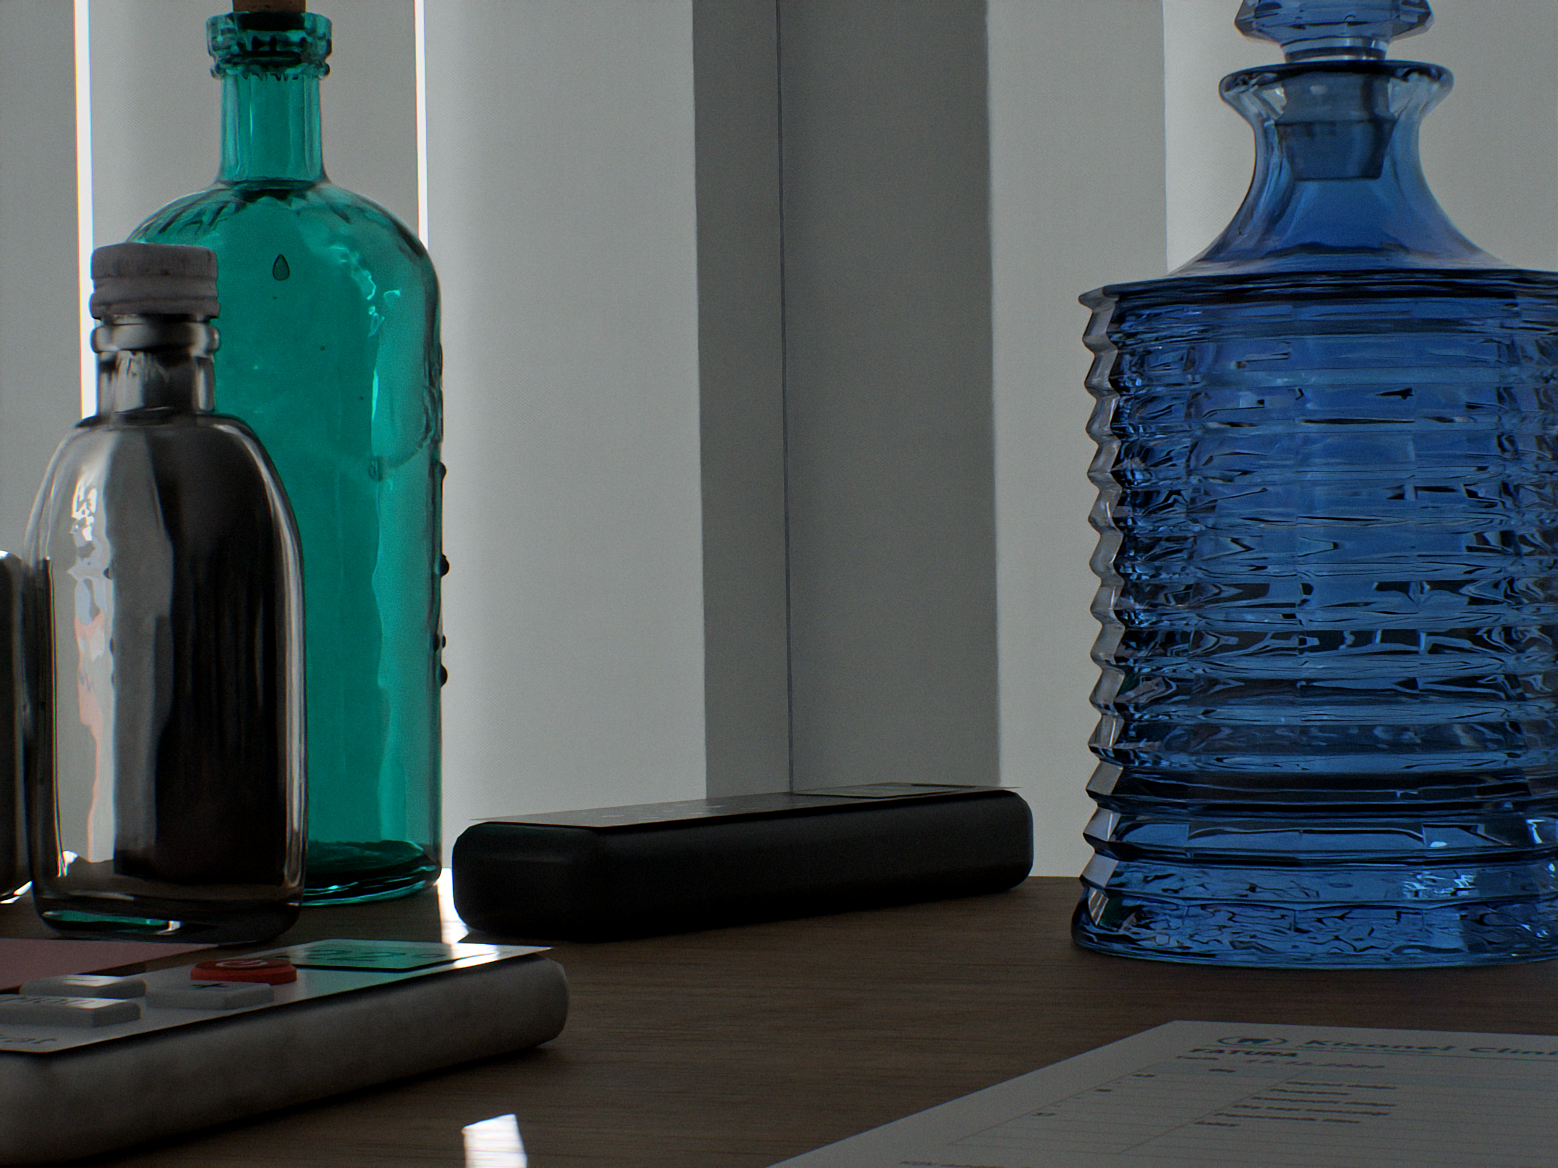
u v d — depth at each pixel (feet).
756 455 3.784
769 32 3.770
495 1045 2.033
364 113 3.923
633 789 3.851
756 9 3.776
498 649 3.920
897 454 3.770
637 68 3.835
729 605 3.799
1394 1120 1.782
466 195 3.929
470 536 3.934
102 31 4.067
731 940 2.663
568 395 3.877
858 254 3.785
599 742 3.868
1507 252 3.541
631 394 3.844
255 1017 1.846
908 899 2.915
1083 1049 2.058
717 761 3.808
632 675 3.849
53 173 4.037
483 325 3.922
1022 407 3.709
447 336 3.943
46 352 4.045
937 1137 1.755
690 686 3.820
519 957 2.082
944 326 3.744
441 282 3.945
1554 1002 2.229
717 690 3.807
